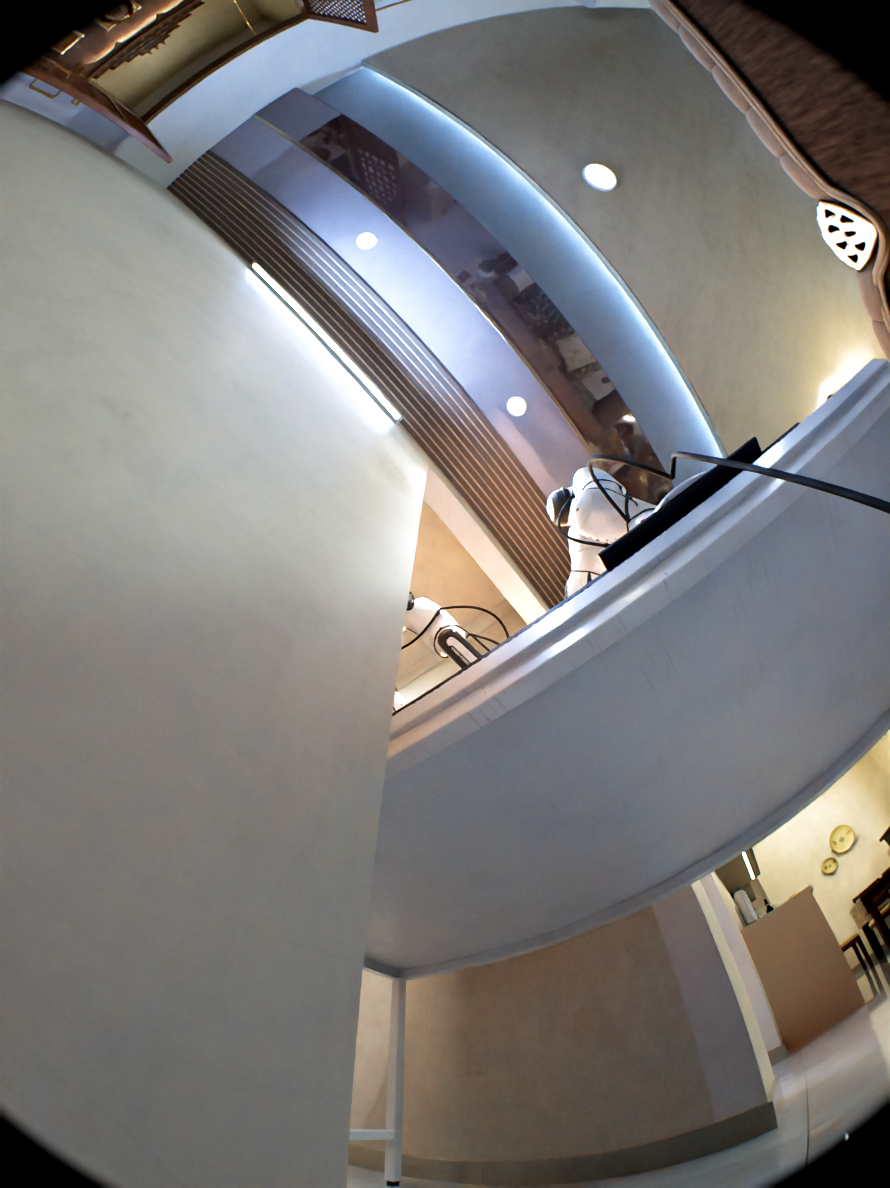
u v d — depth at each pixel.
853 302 1.561
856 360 1.786
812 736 0.567
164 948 0.061
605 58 0.880
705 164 1.304
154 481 0.170
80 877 0.057
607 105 1.172
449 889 0.694
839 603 0.450
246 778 0.122
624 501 0.763
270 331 0.735
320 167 1.436
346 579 0.298
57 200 0.176
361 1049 0.837
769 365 1.937
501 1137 0.391
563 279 1.906
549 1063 0.566
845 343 1.747
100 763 0.081
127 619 0.117
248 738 0.135
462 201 1.697
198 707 0.124
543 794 0.573
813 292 1.622
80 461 0.128
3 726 0.060
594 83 1.065
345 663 0.225
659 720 0.520
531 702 0.499
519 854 0.643
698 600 0.445
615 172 1.464
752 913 1.402
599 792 0.577
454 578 2.679
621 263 1.761
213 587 0.168
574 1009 0.680
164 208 0.754
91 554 0.115
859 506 0.387
